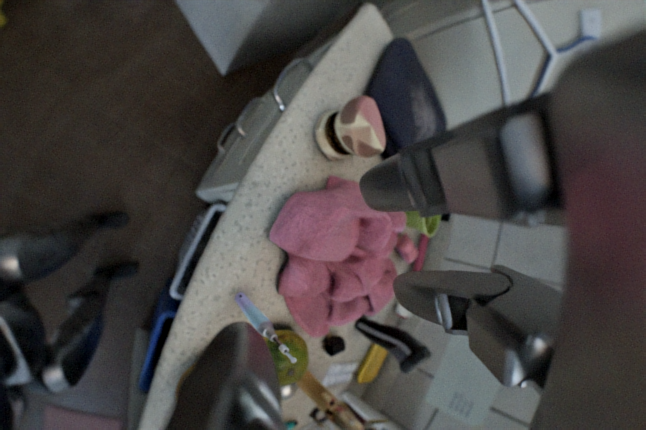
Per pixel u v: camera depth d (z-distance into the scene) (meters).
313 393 0.285
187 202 0.921
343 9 0.764
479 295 0.061
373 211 0.248
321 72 0.265
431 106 0.400
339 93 0.289
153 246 0.848
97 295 0.502
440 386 0.396
